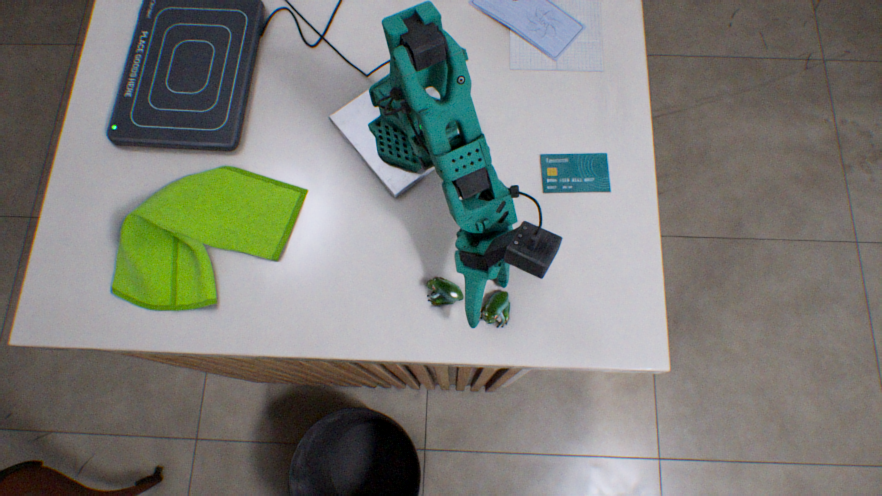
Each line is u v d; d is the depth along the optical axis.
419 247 0.720
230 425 1.529
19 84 1.850
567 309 0.693
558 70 0.789
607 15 0.813
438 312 0.695
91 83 0.799
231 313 0.701
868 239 1.638
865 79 1.788
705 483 1.461
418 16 0.522
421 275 0.709
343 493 1.468
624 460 1.482
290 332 0.692
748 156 1.720
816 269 1.616
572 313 0.691
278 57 0.804
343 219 0.733
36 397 1.560
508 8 0.813
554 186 0.738
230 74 0.778
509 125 0.766
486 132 0.764
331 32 0.814
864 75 1.792
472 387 1.286
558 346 0.680
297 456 1.229
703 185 1.697
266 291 0.708
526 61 0.793
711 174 1.706
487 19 0.815
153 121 0.760
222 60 0.785
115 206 0.745
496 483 1.473
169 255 0.720
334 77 0.793
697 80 1.799
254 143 0.766
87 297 0.710
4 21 1.924
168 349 0.689
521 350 0.680
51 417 1.544
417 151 0.651
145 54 0.791
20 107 1.825
